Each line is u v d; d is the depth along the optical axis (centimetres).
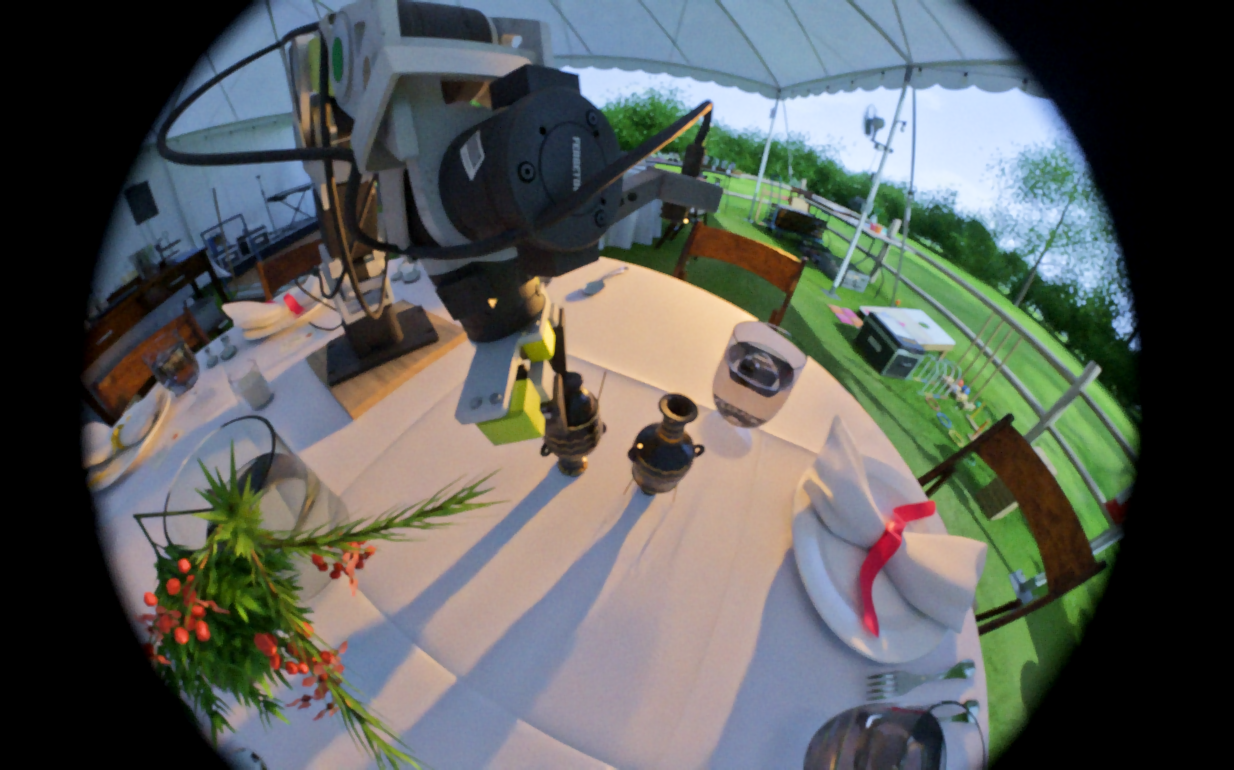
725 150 1639.9
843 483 26.0
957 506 108.9
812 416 40.6
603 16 239.0
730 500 30.8
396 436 32.7
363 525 24.6
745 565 25.8
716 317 57.8
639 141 1433.0
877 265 340.5
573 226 9.8
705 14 214.0
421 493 28.2
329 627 17.2
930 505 27.1
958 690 13.2
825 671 18.1
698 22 230.9
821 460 27.2
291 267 86.1
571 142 8.3
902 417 156.3
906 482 30.3
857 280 306.2
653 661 19.8
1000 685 42.6
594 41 295.5
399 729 13.2
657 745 15.0
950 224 1212.6
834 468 26.7
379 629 18.4
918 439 143.3
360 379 36.6
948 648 16.8
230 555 7.2
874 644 17.7
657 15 228.9
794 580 24.5
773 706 16.6
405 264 69.0
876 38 116.9
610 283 64.1
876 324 190.6
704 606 23.1
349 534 6.3
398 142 7.3
